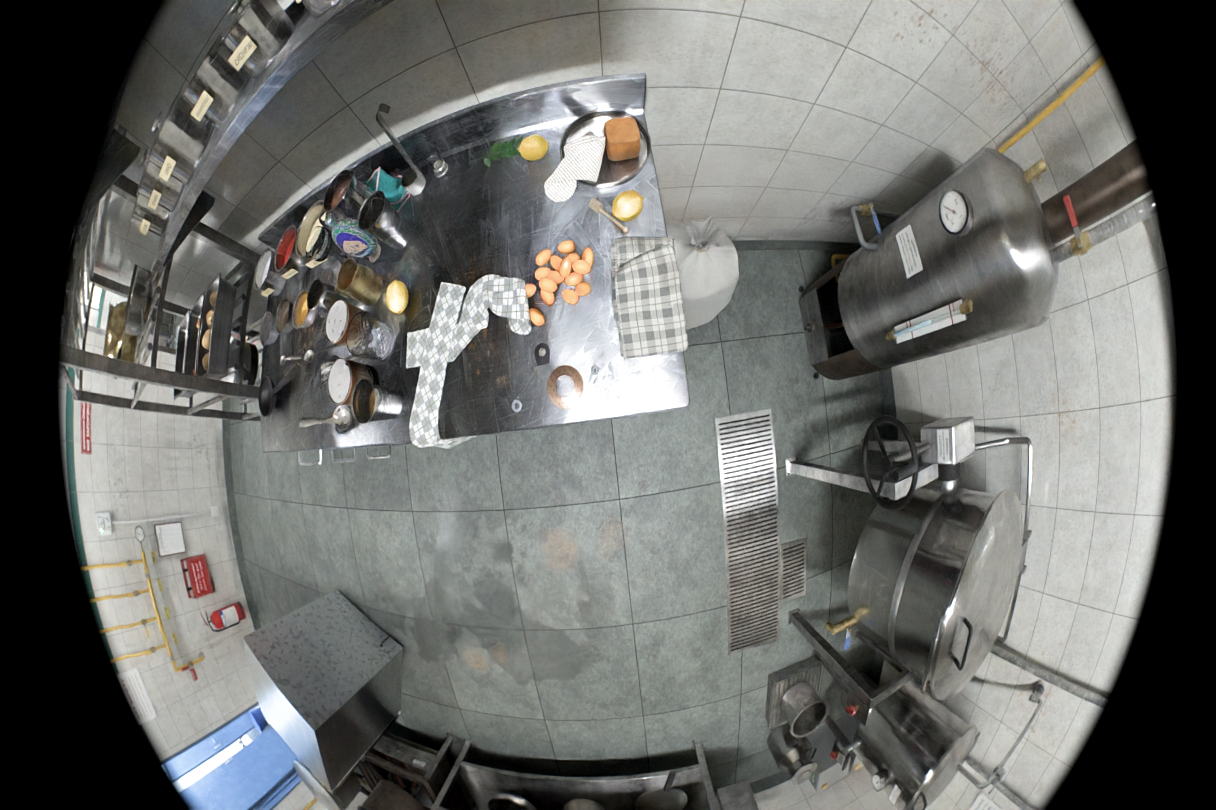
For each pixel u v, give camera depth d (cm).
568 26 44.5
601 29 46.2
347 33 27.3
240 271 65.3
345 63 32.8
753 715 127.7
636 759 126.0
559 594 137.4
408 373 61.5
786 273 150.5
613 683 132.2
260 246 62.6
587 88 58.4
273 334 60.9
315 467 143.5
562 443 144.0
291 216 58.8
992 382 67.8
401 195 65.0
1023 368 50.8
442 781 96.8
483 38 42.5
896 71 42.4
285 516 140.1
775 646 132.4
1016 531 38.6
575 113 65.0
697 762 124.7
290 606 132.9
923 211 61.6
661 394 60.5
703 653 133.2
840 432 142.6
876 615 70.2
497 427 60.2
